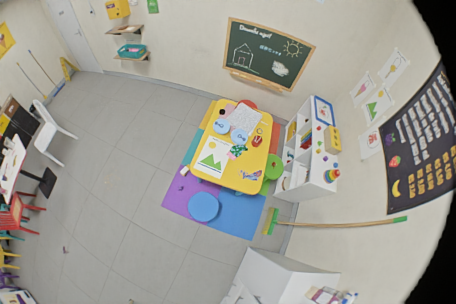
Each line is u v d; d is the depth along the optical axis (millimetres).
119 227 1317
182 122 1873
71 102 2115
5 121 1069
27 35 963
